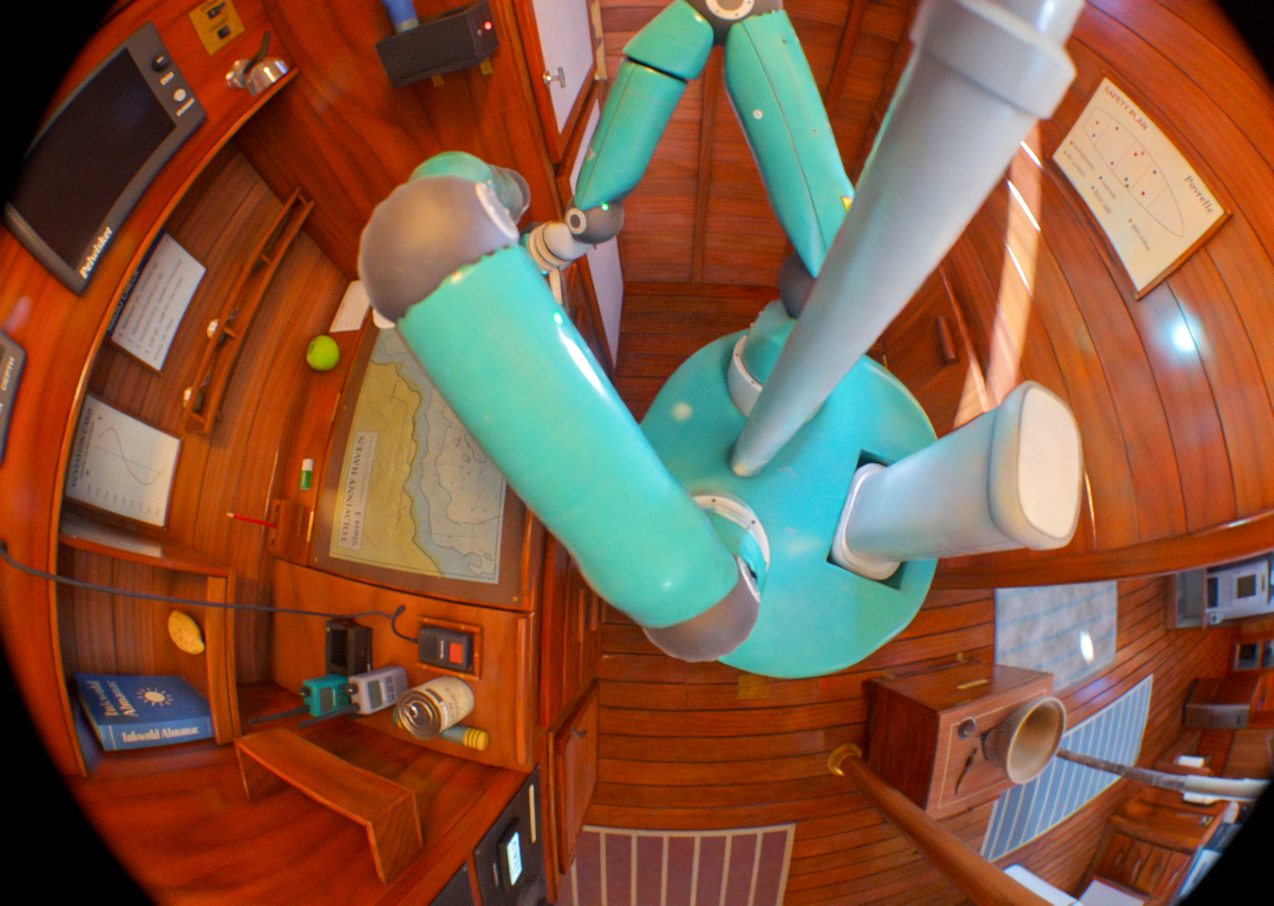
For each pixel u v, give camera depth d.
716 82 0.988
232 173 0.374
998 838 0.866
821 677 1.268
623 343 1.719
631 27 0.822
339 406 0.693
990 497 0.250
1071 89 0.290
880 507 0.452
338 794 0.205
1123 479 0.349
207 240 0.369
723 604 0.297
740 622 0.301
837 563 0.540
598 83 0.817
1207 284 0.171
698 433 0.573
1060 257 0.452
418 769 0.410
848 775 1.007
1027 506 0.220
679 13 0.233
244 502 0.523
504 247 0.188
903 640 1.297
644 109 0.313
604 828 1.054
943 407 0.799
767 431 0.382
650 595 0.247
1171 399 0.261
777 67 0.255
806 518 0.531
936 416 0.827
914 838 0.565
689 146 1.252
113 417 0.219
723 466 0.556
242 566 0.496
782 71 0.258
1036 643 1.230
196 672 0.270
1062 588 1.305
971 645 1.266
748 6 0.214
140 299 0.248
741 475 0.548
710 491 0.529
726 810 1.088
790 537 0.523
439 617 0.566
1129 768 0.350
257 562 0.539
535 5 0.371
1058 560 0.460
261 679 0.470
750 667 0.478
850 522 0.529
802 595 0.497
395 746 0.455
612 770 1.152
